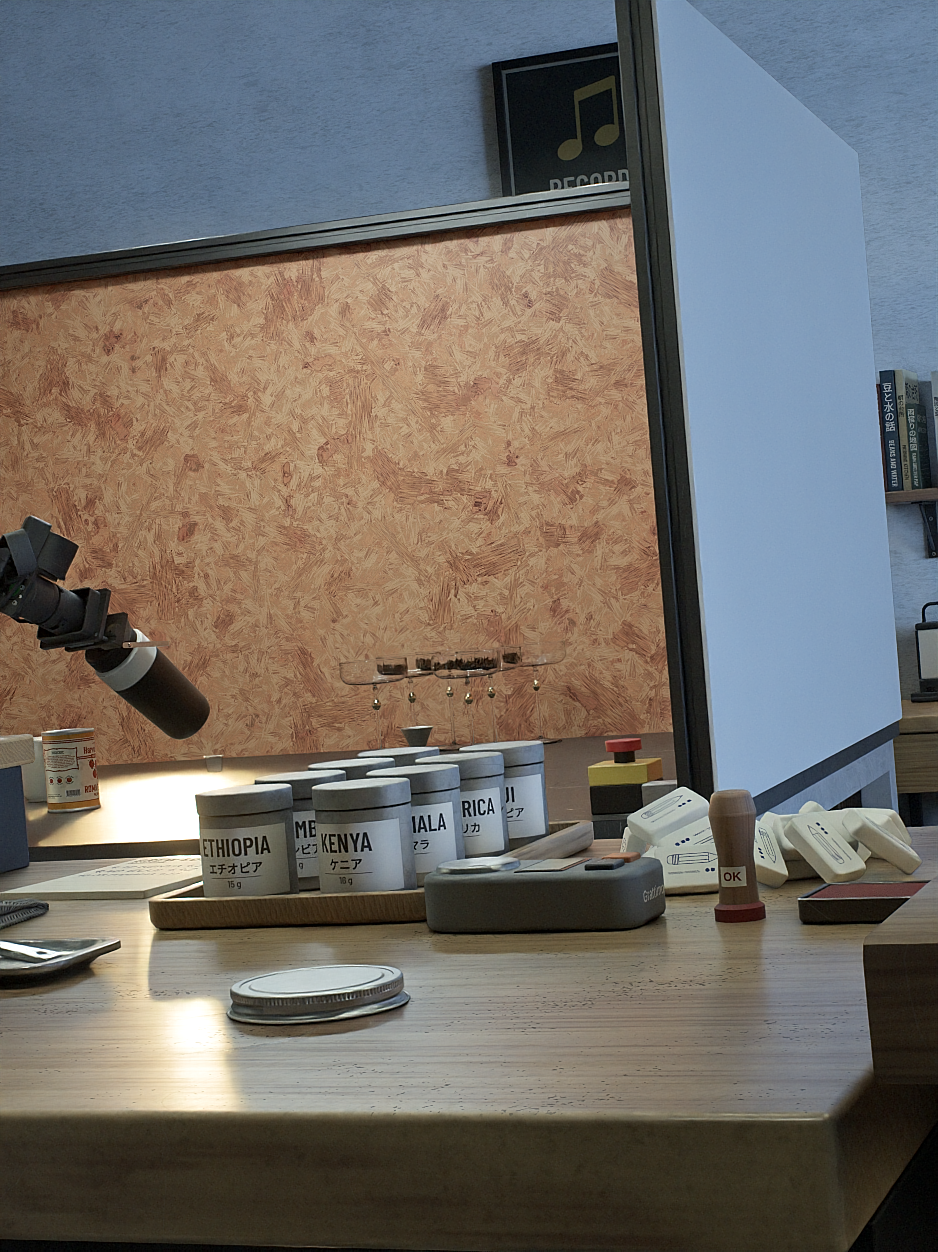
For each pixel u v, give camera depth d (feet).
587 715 12.809
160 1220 2.577
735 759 8.500
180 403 13.517
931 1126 2.786
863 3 13.852
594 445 12.739
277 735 13.402
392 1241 2.481
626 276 12.647
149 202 15.547
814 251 10.799
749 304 9.323
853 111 13.898
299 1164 2.515
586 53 14.386
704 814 4.181
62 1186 2.619
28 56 15.821
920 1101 2.731
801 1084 2.453
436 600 13.063
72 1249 2.788
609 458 12.715
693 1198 2.363
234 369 13.401
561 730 12.860
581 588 12.793
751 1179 2.341
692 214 8.482
